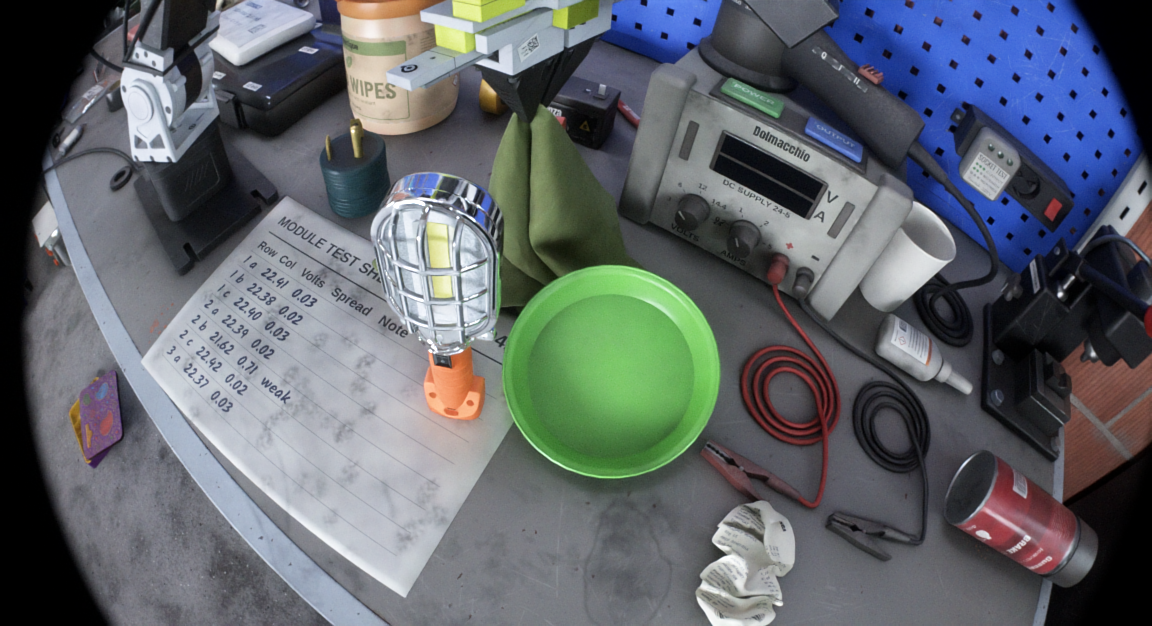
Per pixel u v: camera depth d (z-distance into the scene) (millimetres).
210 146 367
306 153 462
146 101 270
